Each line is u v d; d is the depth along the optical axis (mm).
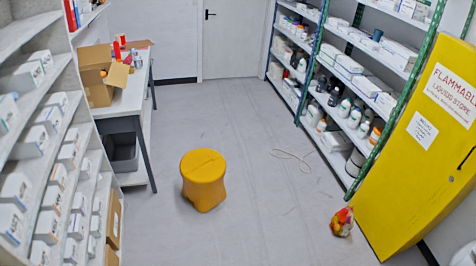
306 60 2716
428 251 1575
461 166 965
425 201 1207
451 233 1375
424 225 1205
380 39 1718
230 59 3526
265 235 1781
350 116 1974
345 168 2180
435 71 1072
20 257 448
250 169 2307
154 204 1898
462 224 1285
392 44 1414
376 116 2140
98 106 1367
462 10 1118
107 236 1288
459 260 989
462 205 1300
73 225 908
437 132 1110
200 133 2651
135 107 1407
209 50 3343
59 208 797
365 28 2118
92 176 1231
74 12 1163
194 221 1822
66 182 924
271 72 3512
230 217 1883
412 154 1302
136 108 1400
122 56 2010
